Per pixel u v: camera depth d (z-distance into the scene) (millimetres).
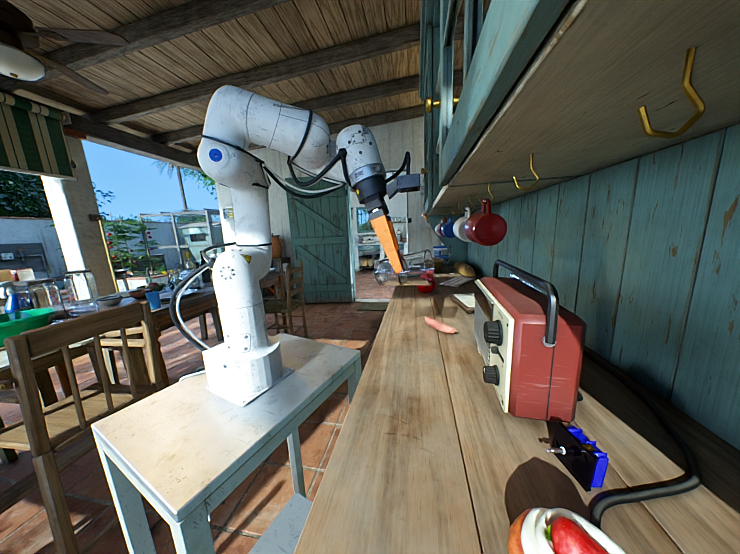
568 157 378
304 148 428
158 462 334
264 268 524
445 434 314
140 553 457
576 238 546
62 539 688
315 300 4035
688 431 302
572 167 447
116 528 977
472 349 531
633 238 402
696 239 312
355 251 7157
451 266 1716
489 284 475
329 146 466
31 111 2100
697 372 312
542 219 692
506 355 321
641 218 388
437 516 225
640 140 313
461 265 1424
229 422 401
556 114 227
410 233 3664
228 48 1983
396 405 371
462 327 651
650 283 374
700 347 309
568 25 126
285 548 641
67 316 1331
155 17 1641
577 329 285
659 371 361
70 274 1507
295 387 485
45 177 2339
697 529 207
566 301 585
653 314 370
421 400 379
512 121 238
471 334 606
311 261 3913
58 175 2261
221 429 387
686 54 149
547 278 669
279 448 1311
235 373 448
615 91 192
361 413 358
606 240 460
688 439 291
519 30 134
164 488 298
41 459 679
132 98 2476
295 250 3835
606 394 373
